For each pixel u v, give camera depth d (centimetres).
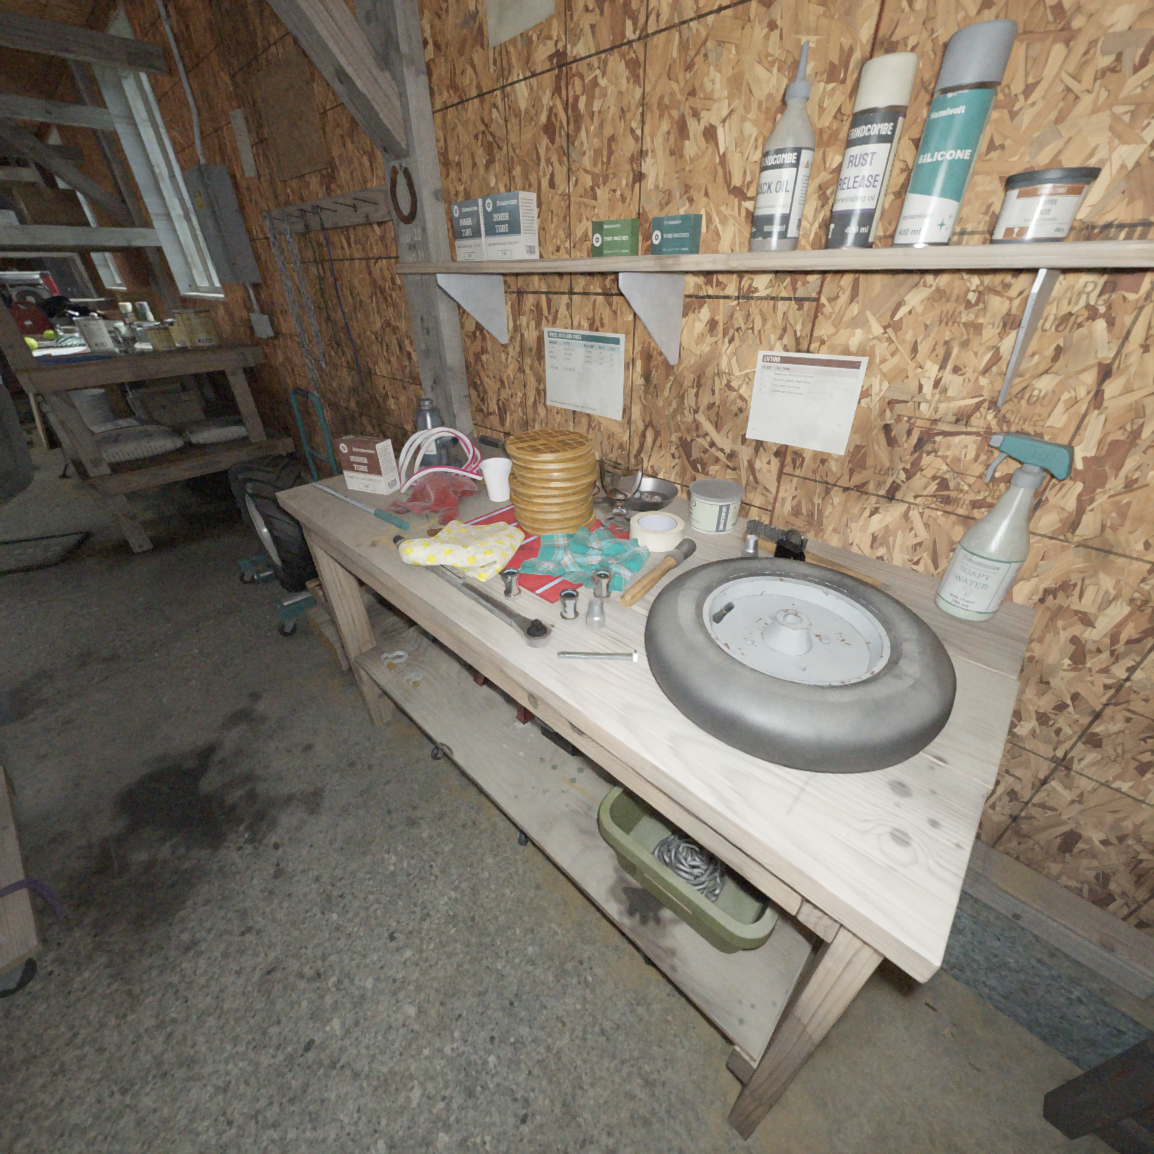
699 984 82.9
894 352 81.6
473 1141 90.6
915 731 51.1
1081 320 66.1
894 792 52.9
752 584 74.4
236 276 241.9
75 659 205.7
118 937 119.2
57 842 139.4
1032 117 62.2
